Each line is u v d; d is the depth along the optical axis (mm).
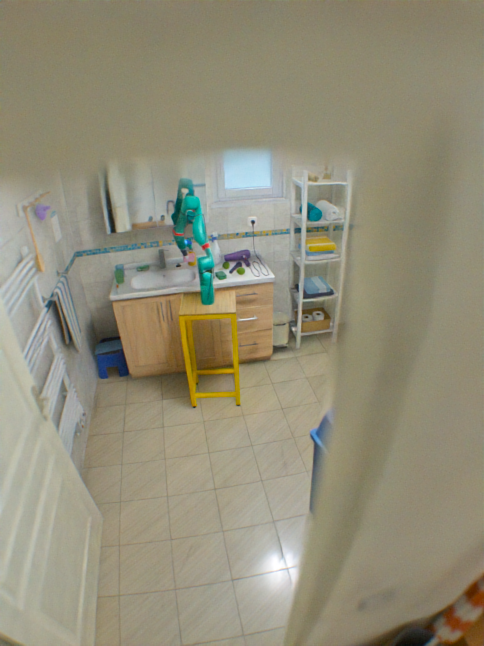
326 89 182
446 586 898
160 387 3059
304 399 2907
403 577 693
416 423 351
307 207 2956
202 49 161
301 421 2704
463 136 210
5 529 980
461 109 200
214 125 192
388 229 257
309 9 168
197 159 200
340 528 463
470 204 236
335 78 180
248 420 2730
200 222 2385
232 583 1689
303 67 174
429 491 471
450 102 197
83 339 2885
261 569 1754
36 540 1161
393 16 175
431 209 246
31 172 182
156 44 155
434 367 313
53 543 1294
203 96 173
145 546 1863
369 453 379
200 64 164
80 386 2618
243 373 3204
